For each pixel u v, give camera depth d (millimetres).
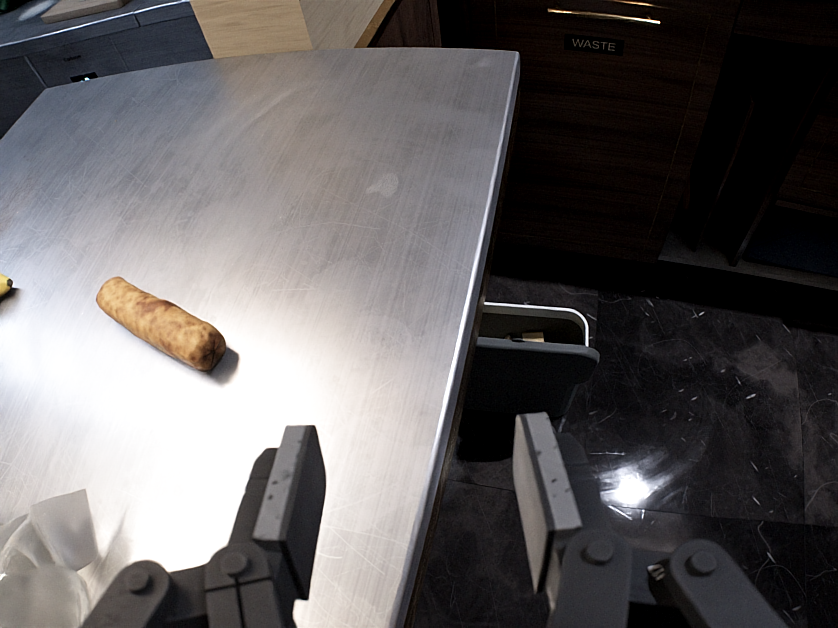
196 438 273
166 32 902
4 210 428
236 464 262
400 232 326
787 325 1259
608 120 979
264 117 414
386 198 343
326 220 340
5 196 441
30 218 409
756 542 998
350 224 335
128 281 342
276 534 93
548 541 91
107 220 381
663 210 1144
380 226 331
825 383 1153
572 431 1221
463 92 393
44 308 344
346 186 354
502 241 1405
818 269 1181
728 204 1127
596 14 751
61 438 284
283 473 107
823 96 760
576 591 76
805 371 1182
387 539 234
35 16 1019
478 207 328
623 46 823
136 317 289
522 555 1092
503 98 383
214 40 477
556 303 1406
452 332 285
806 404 1137
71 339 324
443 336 284
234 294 320
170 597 80
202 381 291
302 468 109
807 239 1236
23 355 324
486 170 344
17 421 296
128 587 78
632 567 84
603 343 1325
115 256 357
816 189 927
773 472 1072
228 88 451
